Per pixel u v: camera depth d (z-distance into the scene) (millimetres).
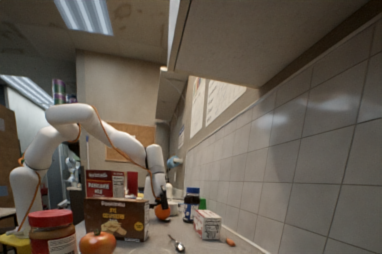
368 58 224
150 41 1962
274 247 411
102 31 1840
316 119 307
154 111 2468
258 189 476
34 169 693
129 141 641
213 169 811
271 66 388
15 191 641
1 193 2009
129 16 1646
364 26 224
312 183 315
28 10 1583
